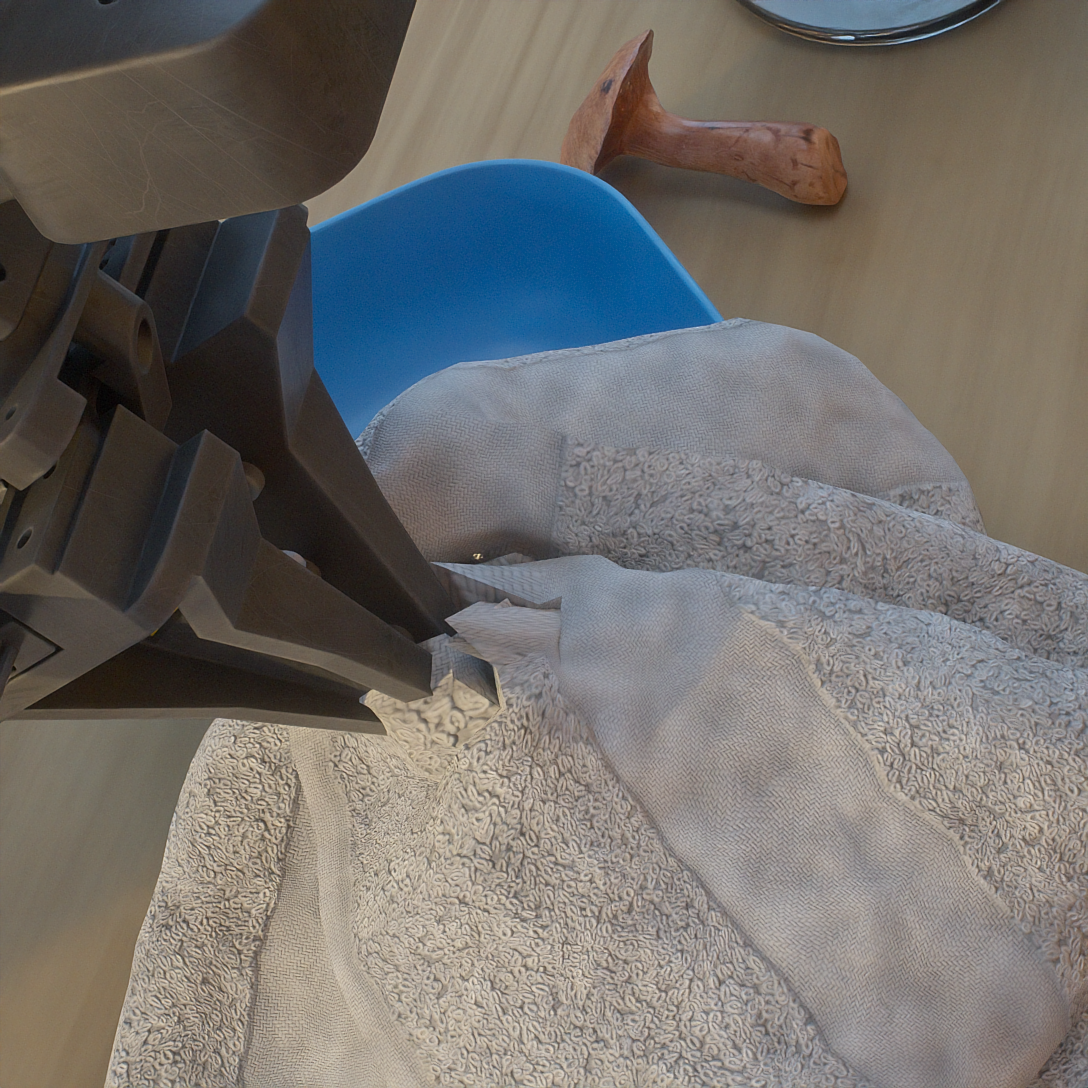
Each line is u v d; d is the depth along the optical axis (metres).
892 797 0.404
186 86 0.301
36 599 0.356
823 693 0.409
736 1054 0.394
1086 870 0.404
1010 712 0.406
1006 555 0.442
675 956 0.398
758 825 0.404
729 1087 0.393
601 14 0.615
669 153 0.562
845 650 0.411
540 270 0.536
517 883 0.402
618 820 0.403
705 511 0.429
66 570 0.351
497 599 0.423
